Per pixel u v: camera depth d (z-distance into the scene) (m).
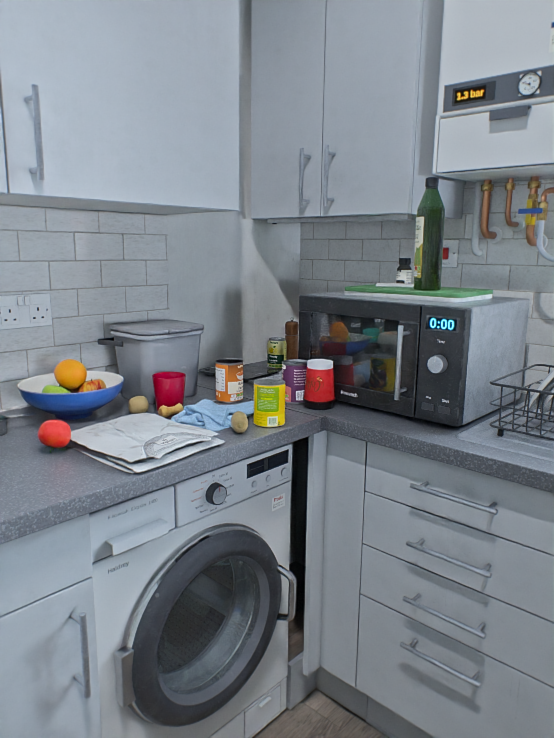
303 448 2.384
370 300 1.465
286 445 1.500
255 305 2.103
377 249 2.002
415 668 1.436
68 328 1.574
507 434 1.351
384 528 1.440
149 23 1.266
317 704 1.721
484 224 1.652
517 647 1.245
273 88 1.802
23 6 1.073
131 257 1.685
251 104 1.873
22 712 1.005
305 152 1.753
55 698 1.050
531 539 1.191
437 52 1.542
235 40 1.445
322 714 1.684
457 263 1.807
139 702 1.213
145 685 1.202
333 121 1.670
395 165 1.556
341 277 2.122
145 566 1.216
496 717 1.303
